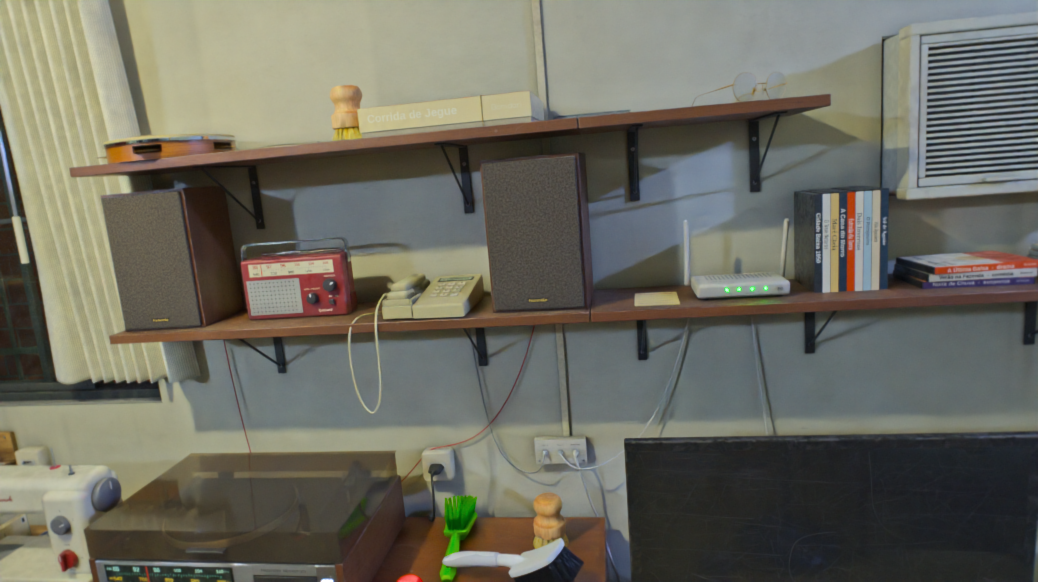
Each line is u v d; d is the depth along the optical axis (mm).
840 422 1443
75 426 1744
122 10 1510
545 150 1420
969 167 1224
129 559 1279
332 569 1204
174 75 1520
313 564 1214
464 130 1187
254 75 1492
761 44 1325
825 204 1207
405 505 1641
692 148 1382
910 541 1178
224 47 1490
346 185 1509
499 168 1239
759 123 1353
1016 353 1362
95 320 1615
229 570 1237
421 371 1567
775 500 1206
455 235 1493
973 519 1152
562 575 1211
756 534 1224
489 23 1395
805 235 1275
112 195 1370
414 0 1409
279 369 1616
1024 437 1113
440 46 1419
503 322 1265
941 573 1180
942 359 1386
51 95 1476
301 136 1503
